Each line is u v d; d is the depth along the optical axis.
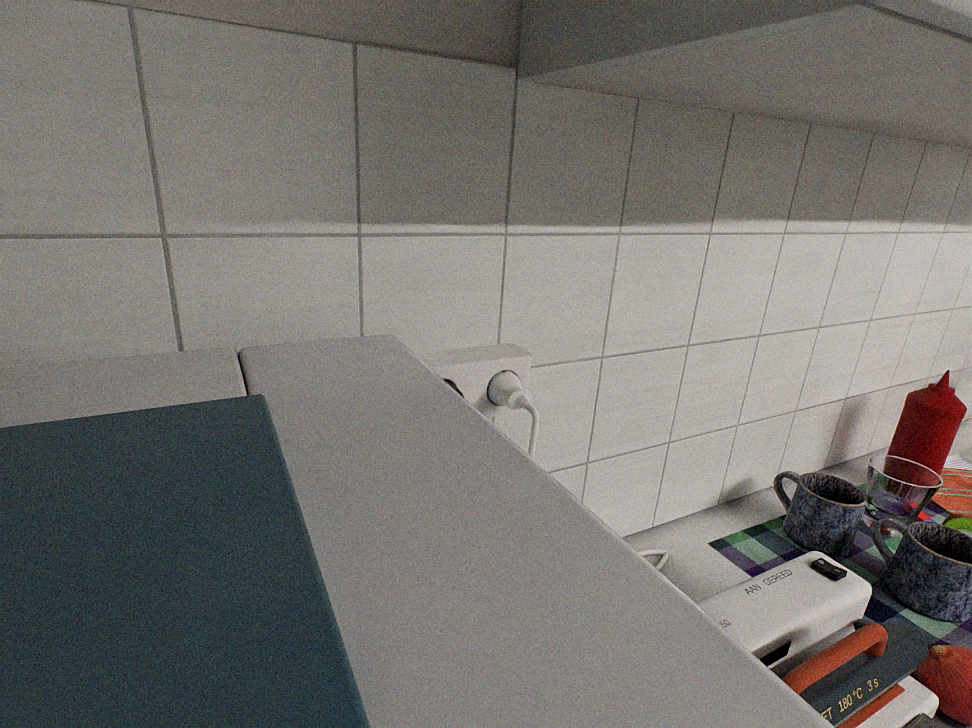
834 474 1.012
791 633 0.500
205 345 0.440
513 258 0.550
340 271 0.472
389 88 0.441
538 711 0.147
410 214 0.484
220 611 0.162
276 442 0.261
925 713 0.509
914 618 0.678
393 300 0.504
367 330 0.502
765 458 0.914
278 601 0.167
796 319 0.821
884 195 0.822
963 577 0.651
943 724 0.545
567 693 0.153
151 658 0.146
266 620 0.160
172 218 0.400
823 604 0.532
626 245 0.615
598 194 0.573
